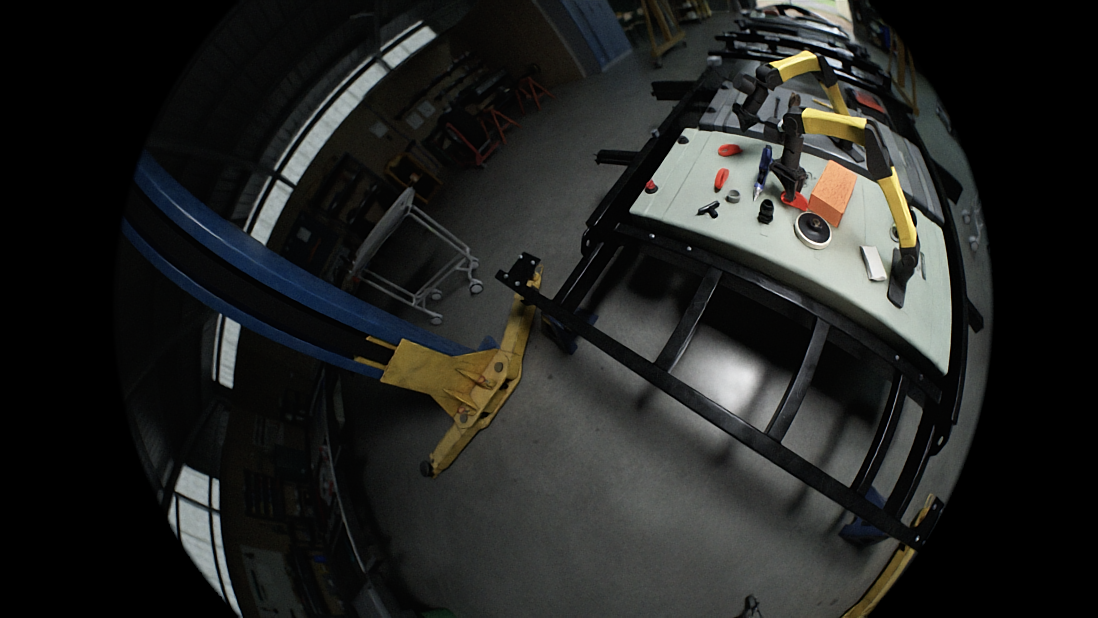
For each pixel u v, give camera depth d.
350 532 1.004
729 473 0.752
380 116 3.264
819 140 0.487
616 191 0.884
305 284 0.687
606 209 0.873
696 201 0.718
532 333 1.591
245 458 1.980
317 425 2.263
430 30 2.858
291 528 1.770
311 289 0.701
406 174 3.624
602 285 1.469
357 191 3.718
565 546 0.925
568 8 2.048
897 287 0.241
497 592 0.897
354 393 2.818
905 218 0.151
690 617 0.434
